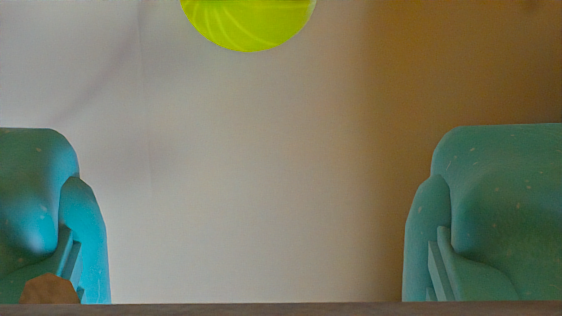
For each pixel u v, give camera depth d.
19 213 0.118
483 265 0.119
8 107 0.206
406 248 0.131
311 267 0.235
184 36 0.212
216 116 0.219
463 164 0.124
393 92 0.229
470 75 0.234
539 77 0.239
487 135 0.126
